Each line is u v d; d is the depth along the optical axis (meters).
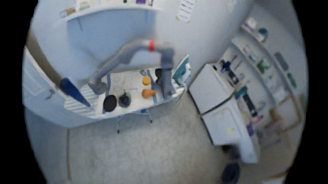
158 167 0.791
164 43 0.286
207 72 1.165
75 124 0.544
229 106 0.814
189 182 0.697
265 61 0.433
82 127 0.660
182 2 0.383
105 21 0.284
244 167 0.573
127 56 0.258
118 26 0.352
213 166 0.875
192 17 0.500
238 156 0.794
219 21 0.595
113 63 0.283
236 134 0.654
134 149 0.854
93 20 0.233
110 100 0.399
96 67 0.453
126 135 0.930
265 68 0.448
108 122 0.926
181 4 0.394
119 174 0.568
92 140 0.655
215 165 0.886
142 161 0.788
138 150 0.864
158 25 0.471
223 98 0.912
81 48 0.279
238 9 0.469
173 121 1.292
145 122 1.145
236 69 1.081
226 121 0.840
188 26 0.562
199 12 0.474
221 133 0.916
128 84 0.515
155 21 0.440
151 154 0.883
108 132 0.843
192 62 1.052
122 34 0.404
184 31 0.592
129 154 0.788
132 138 0.937
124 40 0.442
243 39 0.805
